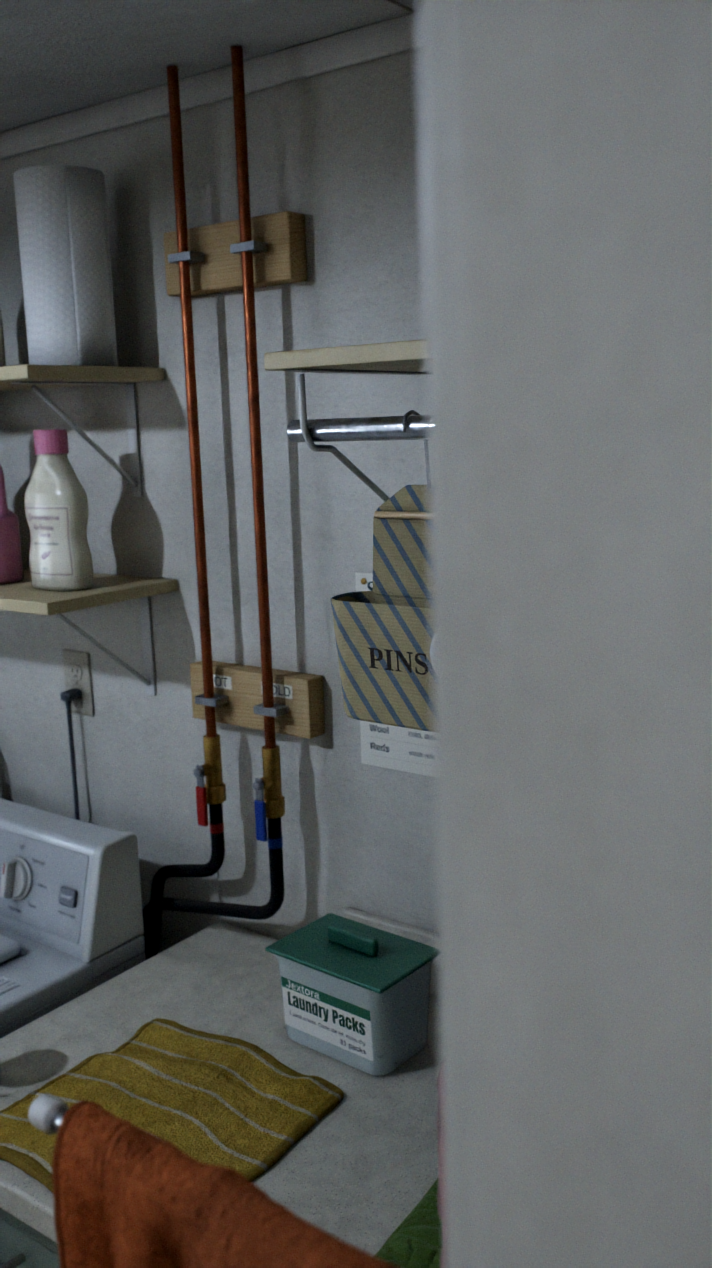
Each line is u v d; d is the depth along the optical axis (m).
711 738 0.254
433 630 0.300
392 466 1.509
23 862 1.795
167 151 1.649
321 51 1.454
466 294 0.272
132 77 1.591
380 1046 1.387
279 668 1.692
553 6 0.247
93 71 1.558
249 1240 0.553
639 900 0.271
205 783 1.828
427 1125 1.301
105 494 1.859
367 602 1.267
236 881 1.827
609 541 0.260
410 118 1.405
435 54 0.272
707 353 0.240
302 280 1.531
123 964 1.753
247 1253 0.550
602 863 0.276
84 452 1.873
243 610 1.717
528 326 0.264
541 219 0.257
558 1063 0.293
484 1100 0.310
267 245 1.523
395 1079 1.394
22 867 1.787
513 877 0.292
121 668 1.909
